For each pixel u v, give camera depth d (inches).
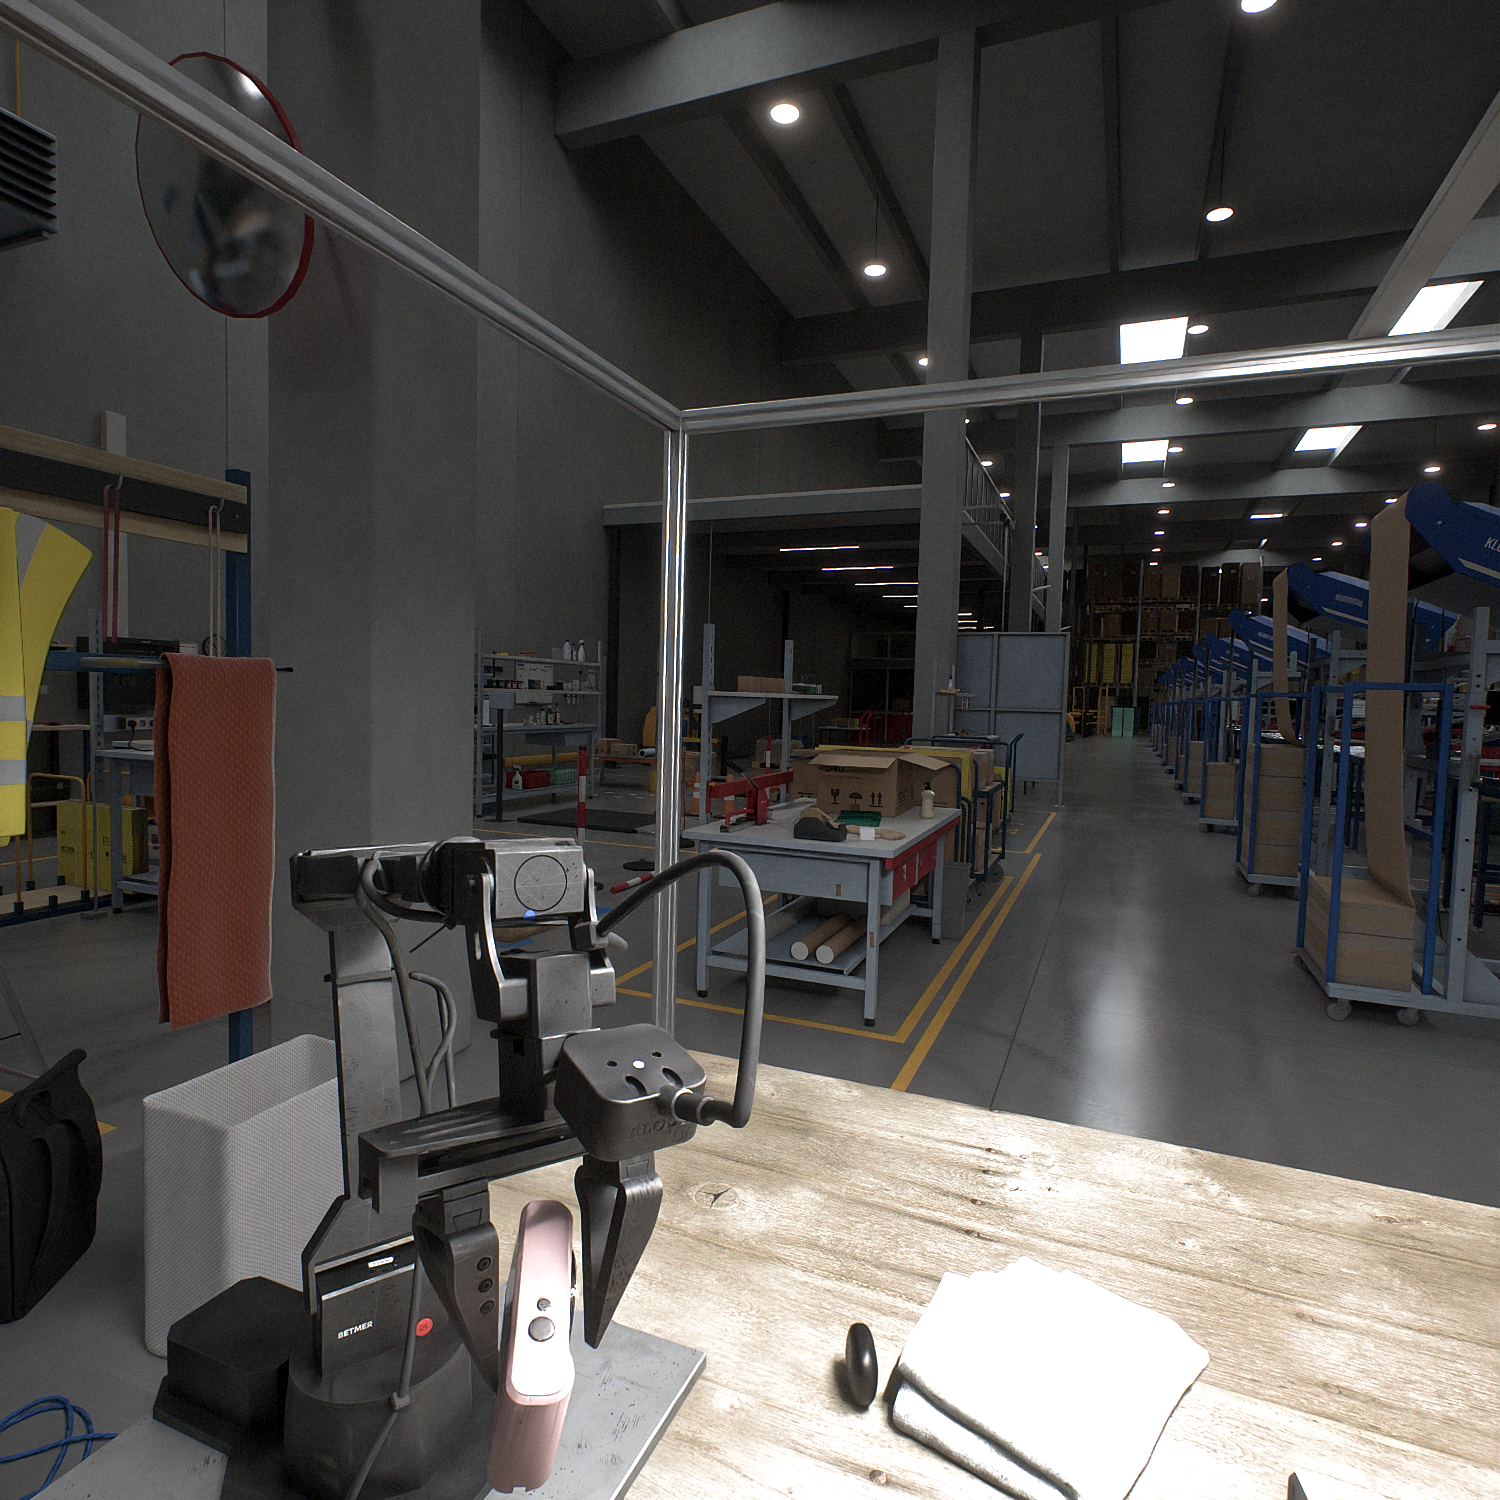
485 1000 15.50
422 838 114.32
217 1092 71.44
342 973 26.90
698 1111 12.11
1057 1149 45.88
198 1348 26.94
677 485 54.73
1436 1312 34.16
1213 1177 43.56
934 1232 38.39
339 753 108.41
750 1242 37.32
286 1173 66.60
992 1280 33.56
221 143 26.81
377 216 32.18
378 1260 26.02
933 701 391.61
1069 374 45.95
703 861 14.16
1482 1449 27.83
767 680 159.02
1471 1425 28.76
